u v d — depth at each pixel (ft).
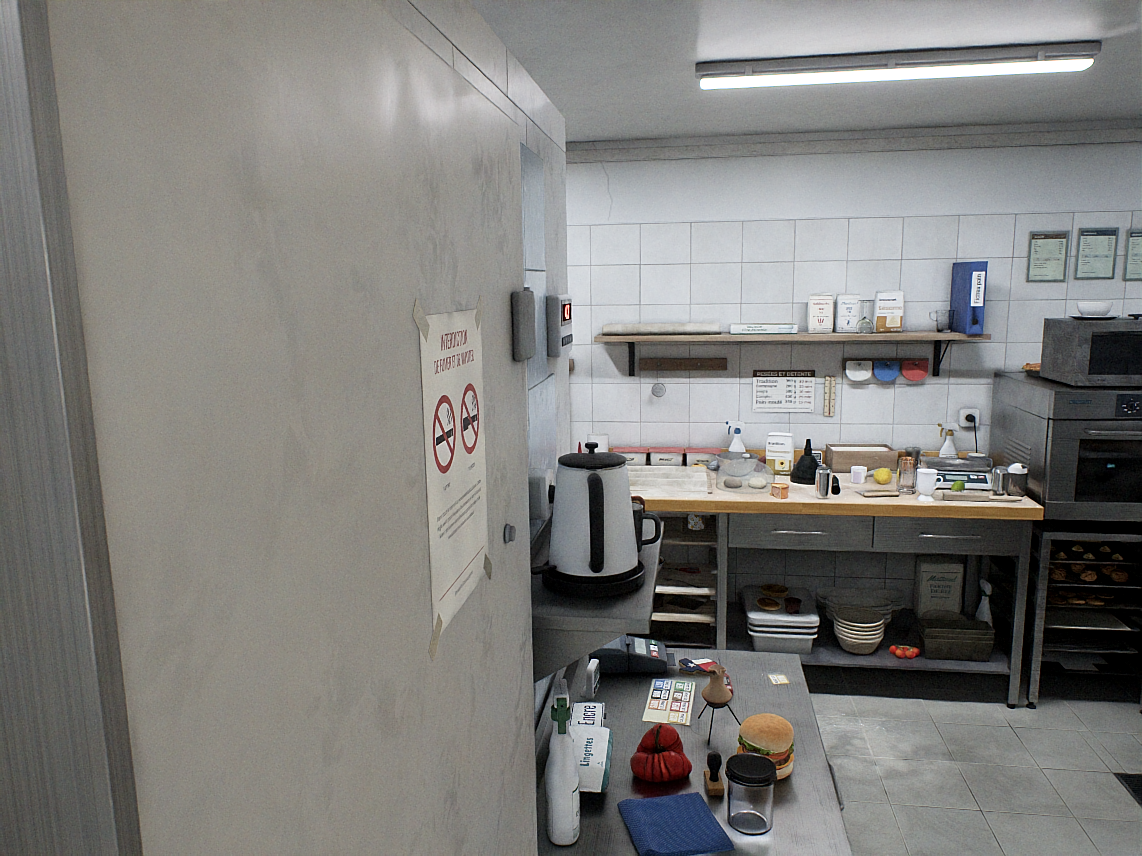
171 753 1.274
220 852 1.409
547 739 5.497
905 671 13.014
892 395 13.704
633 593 4.668
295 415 1.657
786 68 8.752
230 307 1.423
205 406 1.353
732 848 4.644
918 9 7.251
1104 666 12.042
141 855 1.198
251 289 1.489
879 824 9.381
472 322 2.945
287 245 1.618
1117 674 11.750
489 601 3.243
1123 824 9.313
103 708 1.118
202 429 1.345
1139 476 12.817
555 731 4.710
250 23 1.477
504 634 3.505
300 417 1.678
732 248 13.678
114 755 1.140
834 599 13.353
